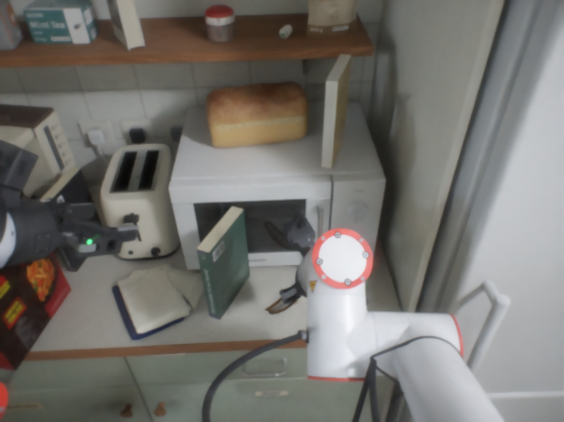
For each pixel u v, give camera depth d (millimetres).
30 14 949
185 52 941
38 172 1146
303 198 971
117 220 1061
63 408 1174
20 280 915
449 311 837
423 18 824
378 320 573
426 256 876
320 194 965
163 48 959
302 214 696
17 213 503
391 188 1076
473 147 708
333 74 875
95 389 1119
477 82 645
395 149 1031
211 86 1222
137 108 1258
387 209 1121
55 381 1088
